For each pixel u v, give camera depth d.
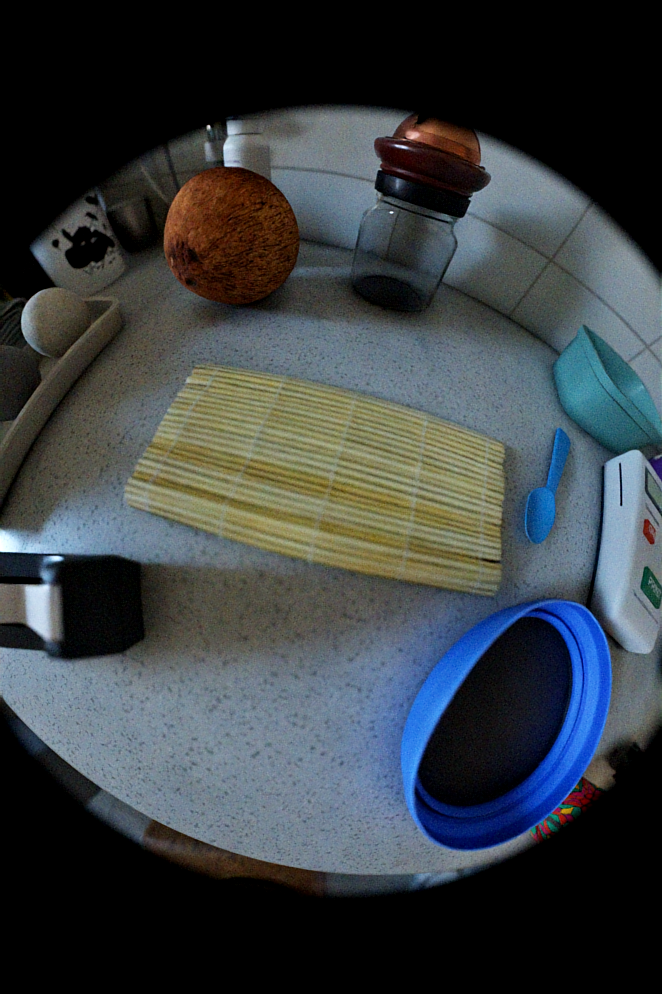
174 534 0.127
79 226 0.110
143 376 0.155
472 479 0.152
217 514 0.124
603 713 0.091
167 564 0.122
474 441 0.159
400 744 0.107
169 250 0.107
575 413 0.195
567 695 0.120
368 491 0.143
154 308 0.181
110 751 0.079
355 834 0.083
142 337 0.167
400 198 0.109
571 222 0.111
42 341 0.109
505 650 0.127
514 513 0.160
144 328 0.171
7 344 0.133
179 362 0.162
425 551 0.133
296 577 0.130
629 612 0.113
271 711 0.107
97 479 0.128
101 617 0.075
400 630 0.128
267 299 0.195
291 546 0.127
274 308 0.191
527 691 0.118
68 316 0.115
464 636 0.125
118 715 0.089
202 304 0.186
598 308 0.170
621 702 0.121
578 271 0.151
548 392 0.215
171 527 0.128
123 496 0.128
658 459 0.197
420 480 0.149
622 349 0.188
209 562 0.126
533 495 0.160
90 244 0.135
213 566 0.126
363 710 0.113
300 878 0.173
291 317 0.189
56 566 0.057
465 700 0.115
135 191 0.171
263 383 0.152
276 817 0.083
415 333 0.203
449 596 0.137
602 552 0.153
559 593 0.147
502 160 0.092
